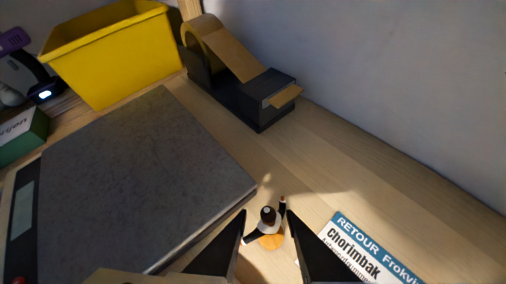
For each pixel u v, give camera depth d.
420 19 0.139
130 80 0.415
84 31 0.539
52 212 0.198
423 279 0.139
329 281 0.076
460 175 0.175
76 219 0.189
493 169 0.147
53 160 0.255
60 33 0.502
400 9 0.147
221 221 0.185
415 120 0.188
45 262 0.162
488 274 0.129
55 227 0.186
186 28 0.300
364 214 0.182
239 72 0.260
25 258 0.172
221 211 0.175
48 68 0.574
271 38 0.295
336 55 0.223
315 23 0.221
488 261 0.135
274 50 0.306
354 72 0.217
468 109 0.144
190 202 0.185
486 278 0.128
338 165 0.221
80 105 0.447
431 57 0.148
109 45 0.348
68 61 0.321
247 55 0.274
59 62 0.313
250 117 0.270
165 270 0.176
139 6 0.536
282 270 0.163
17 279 0.155
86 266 0.157
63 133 0.382
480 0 0.103
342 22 0.195
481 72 0.124
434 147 0.185
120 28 0.338
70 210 0.197
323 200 0.198
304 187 0.210
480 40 0.115
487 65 0.119
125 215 0.185
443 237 0.155
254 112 0.251
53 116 0.437
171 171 0.212
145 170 0.219
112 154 0.244
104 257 0.160
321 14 0.208
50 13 0.501
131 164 0.228
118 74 0.391
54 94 0.498
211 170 0.206
